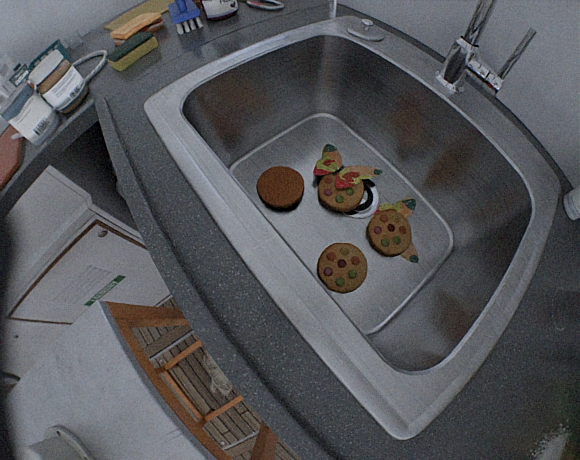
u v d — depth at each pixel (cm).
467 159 27.7
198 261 20.0
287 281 18.6
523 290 15.6
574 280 14.6
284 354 16.9
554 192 18.9
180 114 26.3
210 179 22.4
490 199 27.1
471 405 12.9
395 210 40.1
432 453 11.8
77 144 46.4
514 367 13.3
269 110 40.8
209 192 21.8
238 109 36.4
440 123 28.5
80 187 38.5
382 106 36.3
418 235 38.2
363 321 34.2
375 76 33.0
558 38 9.5
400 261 37.0
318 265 36.6
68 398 17.9
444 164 32.3
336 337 16.8
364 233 39.2
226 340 16.2
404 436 12.8
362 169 40.9
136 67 33.3
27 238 34.5
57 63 23.2
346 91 41.0
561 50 10.2
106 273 60.4
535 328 14.2
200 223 21.2
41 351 76.9
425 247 37.4
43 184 31.1
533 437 8.7
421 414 13.5
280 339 17.3
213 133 36.7
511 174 21.9
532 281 16.0
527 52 15.6
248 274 19.3
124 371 19.6
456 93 25.4
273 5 38.7
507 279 16.5
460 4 19.3
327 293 18.1
